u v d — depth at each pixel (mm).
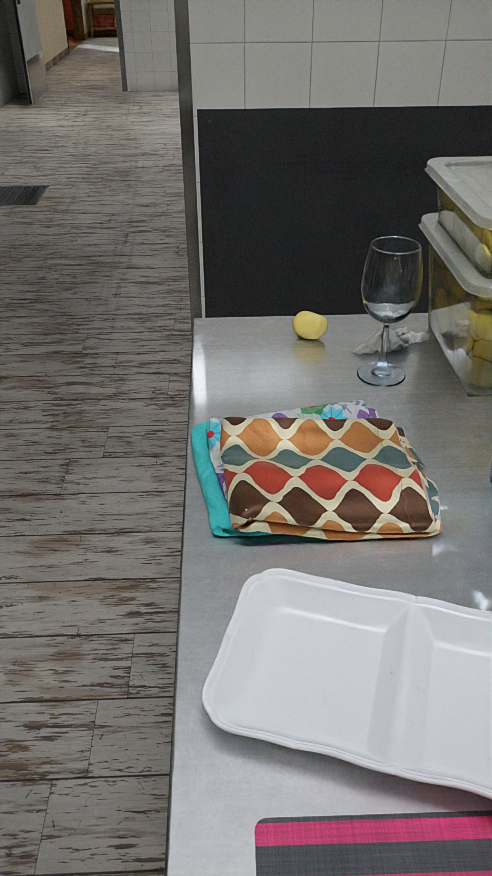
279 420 1010
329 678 707
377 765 602
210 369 1231
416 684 683
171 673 1736
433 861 573
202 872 569
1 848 1404
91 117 7140
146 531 2152
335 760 645
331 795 619
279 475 906
